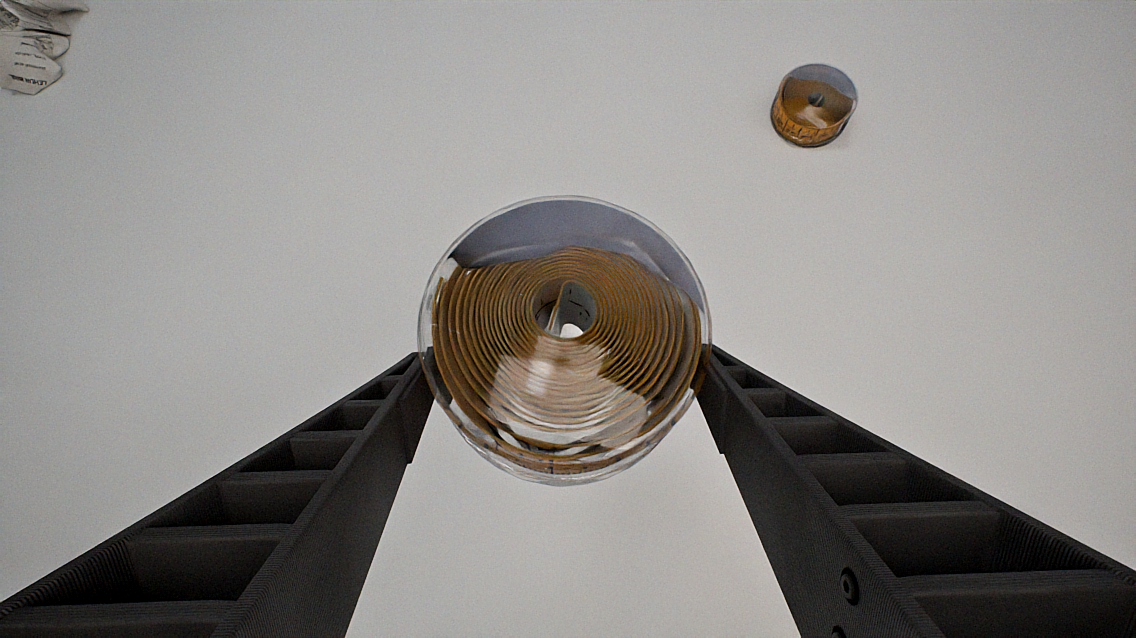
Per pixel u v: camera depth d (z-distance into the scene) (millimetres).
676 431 436
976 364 429
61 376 492
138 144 547
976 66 491
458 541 429
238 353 483
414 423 118
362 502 90
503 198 498
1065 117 472
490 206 497
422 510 437
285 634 64
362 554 89
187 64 566
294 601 67
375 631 418
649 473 430
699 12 529
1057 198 455
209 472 459
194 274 506
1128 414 411
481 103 525
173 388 480
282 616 64
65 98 568
